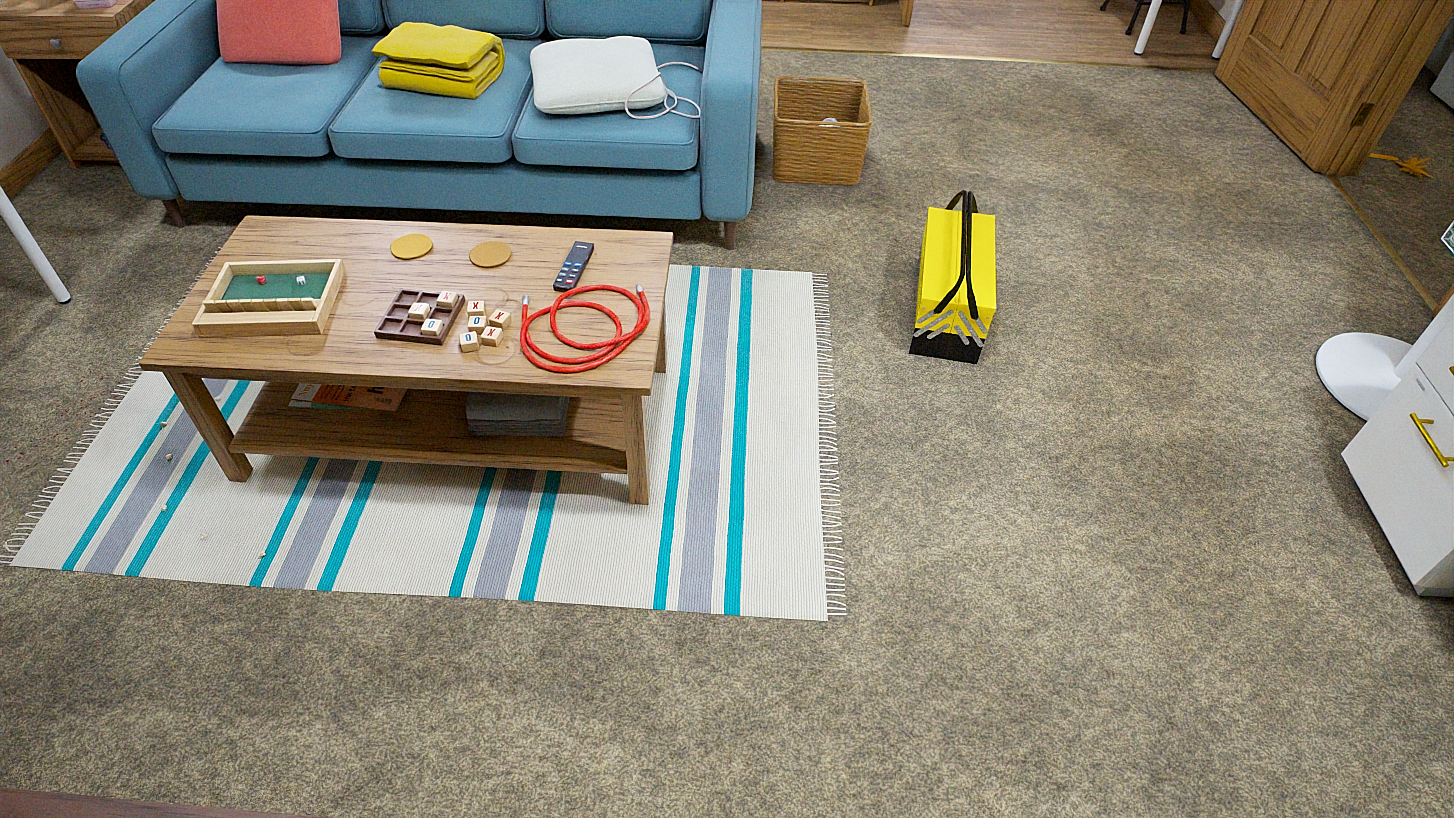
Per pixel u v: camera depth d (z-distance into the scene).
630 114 2.537
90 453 2.200
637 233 2.156
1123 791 1.663
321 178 2.664
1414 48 2.860
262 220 2.177
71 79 3.079
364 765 1.678
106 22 2.704
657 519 2.089
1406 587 1.986
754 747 1.717
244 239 2.121
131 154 2.609
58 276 2.703
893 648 1.869
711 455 2.229
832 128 2.941
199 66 2.787
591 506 2.112
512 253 2.094
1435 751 1.717
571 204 2.687
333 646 1.850
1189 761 1.704
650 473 2.185
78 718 1.726
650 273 2.048
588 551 2.023
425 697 1.776
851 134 2.955
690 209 2.677
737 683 1.810
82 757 1.672
